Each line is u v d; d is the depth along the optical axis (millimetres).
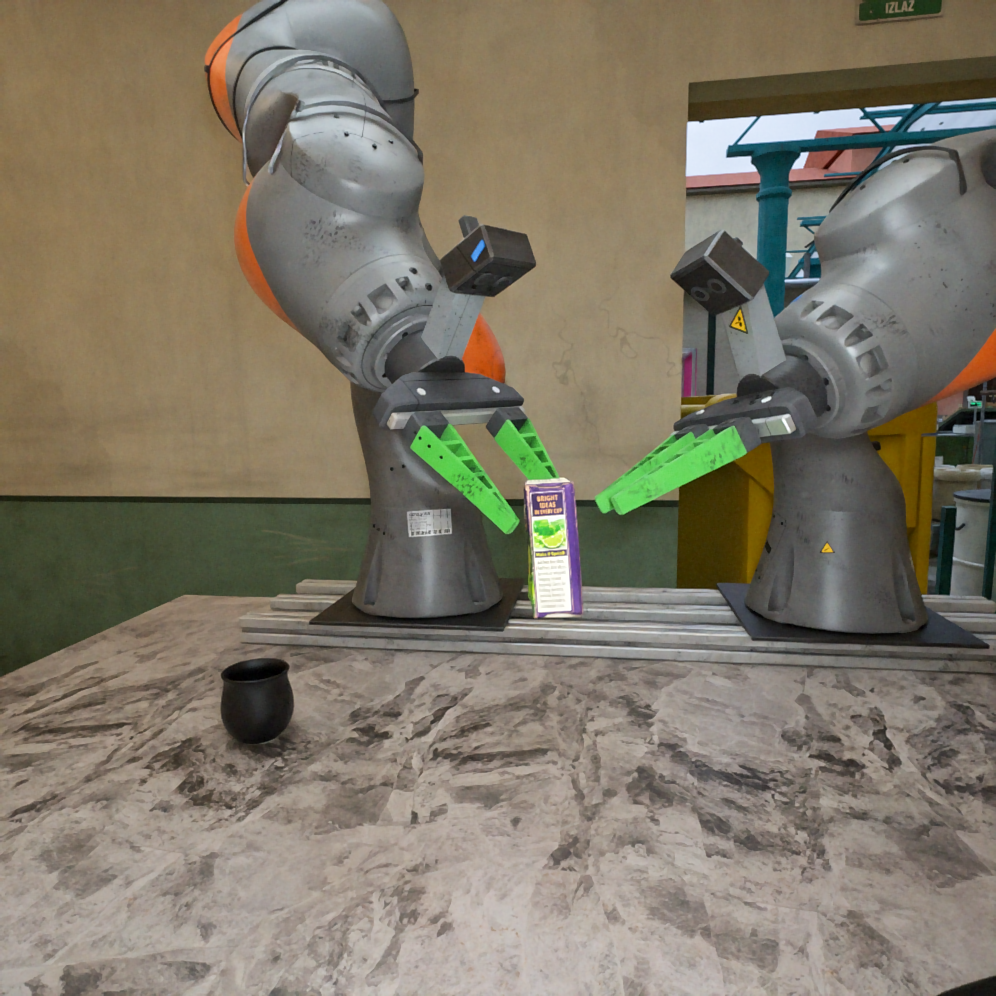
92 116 2064
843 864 520
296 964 433
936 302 417
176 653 1001
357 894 495
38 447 2251
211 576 2213
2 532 2317
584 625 981
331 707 810
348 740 728
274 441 2115
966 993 157
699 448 403
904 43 1700
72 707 820
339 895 494
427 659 963
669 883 502
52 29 2047
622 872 515
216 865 529
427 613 992
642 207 1850
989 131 461
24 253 2163
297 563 2158
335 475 2098
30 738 742
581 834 561
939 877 504
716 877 508
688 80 1789
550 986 414
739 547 2101
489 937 453
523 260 420
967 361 432
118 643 1048
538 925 463
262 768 673
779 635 903
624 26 1796
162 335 2126
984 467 5833
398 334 462
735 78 1771
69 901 492
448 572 1009
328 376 2058
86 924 469
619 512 407
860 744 704
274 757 694
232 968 430
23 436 2254
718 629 953
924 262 423
